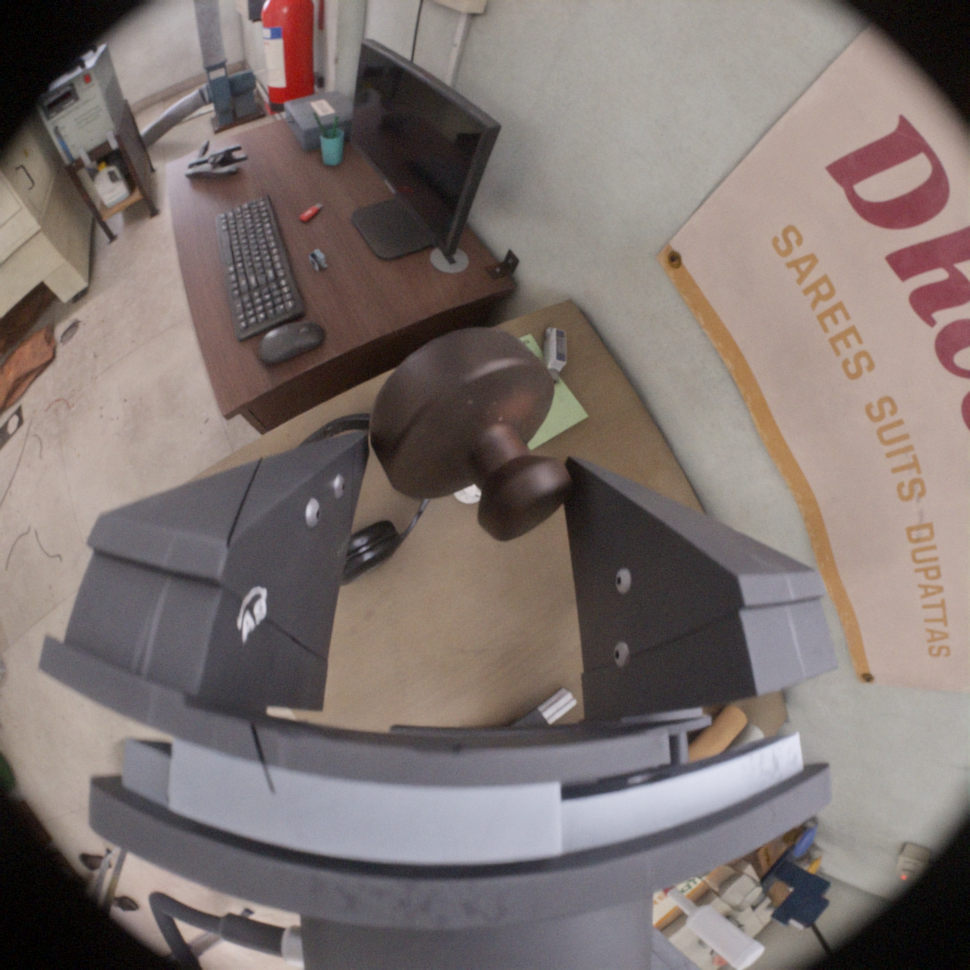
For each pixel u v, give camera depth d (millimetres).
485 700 401
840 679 406
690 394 489
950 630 211
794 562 57
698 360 449
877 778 332
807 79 136
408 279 620
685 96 243
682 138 283
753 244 293
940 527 215
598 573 100
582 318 562
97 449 964
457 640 410
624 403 545
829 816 468
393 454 114
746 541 67
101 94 428
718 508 540
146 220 1172
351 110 620
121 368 1047
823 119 152
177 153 1285
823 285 252
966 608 190
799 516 407
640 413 549
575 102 347
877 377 239
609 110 323
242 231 532
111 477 969
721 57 181
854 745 389
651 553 76
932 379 188
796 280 276
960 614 198
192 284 508
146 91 1137
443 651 403
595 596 99
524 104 406
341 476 91
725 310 368
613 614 88
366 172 659
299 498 63
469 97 469
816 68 121
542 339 531
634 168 357
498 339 116
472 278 656
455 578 426
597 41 256
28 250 563
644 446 538
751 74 174
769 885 476
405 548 419
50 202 589
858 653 358
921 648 253
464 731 67
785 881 439
